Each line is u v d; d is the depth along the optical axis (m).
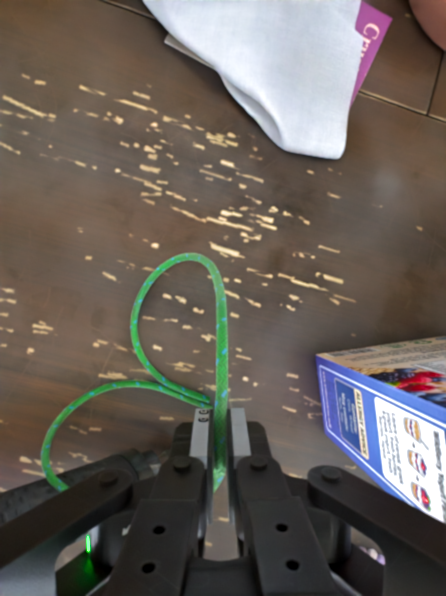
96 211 0.274
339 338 0.293
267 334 0.287
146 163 0.278
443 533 0.081
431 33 0.295
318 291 0.292
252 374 0.286
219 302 0.174
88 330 0.273
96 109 0.274
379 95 0.297
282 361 0.289
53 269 0.271
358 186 0.295
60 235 0.271
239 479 0.101
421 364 0.219
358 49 0.282
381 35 0.295
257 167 0.287
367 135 0.296
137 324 0.277
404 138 0.299
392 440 0.190
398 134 0.299
